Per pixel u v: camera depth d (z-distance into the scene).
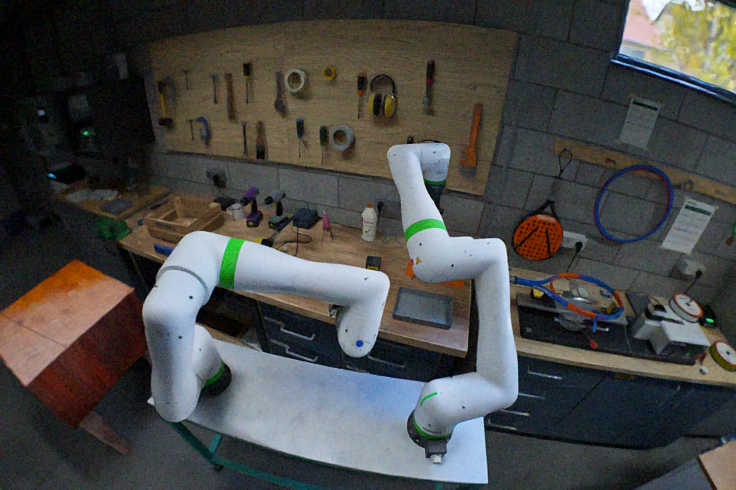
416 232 0.816
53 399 0.807
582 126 1.118
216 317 1.951
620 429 1.219
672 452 1.246
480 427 0.860
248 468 1.151
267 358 1.057
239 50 1.375
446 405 0.704
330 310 0.962
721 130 0.872
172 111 1.704
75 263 1.320
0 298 1.922
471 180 1.392
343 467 0.766
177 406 0.619
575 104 1.084
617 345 1.055
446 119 1.283
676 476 0.724
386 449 0.801
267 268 0.651
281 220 1.686
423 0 1.061
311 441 0.808
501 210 1.440
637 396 1.066
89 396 0.977
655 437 1.182
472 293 1.755
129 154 2.081
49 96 1.915
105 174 2.343
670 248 1.213
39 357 0.813
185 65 1.503
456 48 1.113
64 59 1.783
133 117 1.673
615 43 0.944
